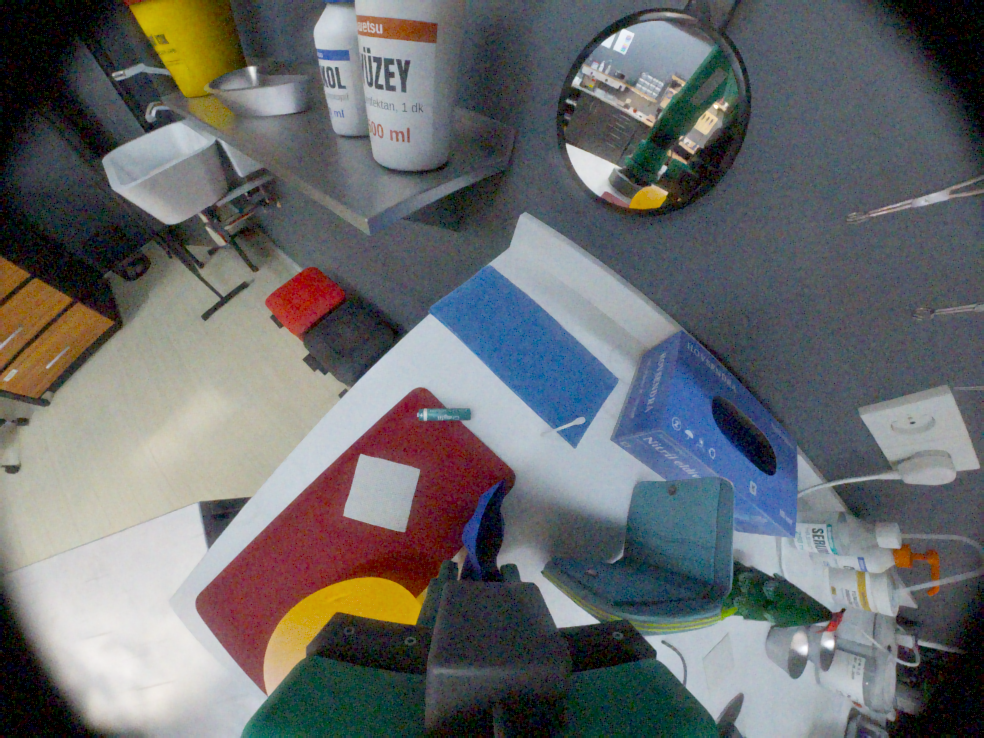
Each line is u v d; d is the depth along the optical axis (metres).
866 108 0.055
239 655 0.095
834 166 0.085
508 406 0.222
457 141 0.219
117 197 0.399
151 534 0.137
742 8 0.060
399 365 0.214
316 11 0.157
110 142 0.365
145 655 0.091
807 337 0.165
